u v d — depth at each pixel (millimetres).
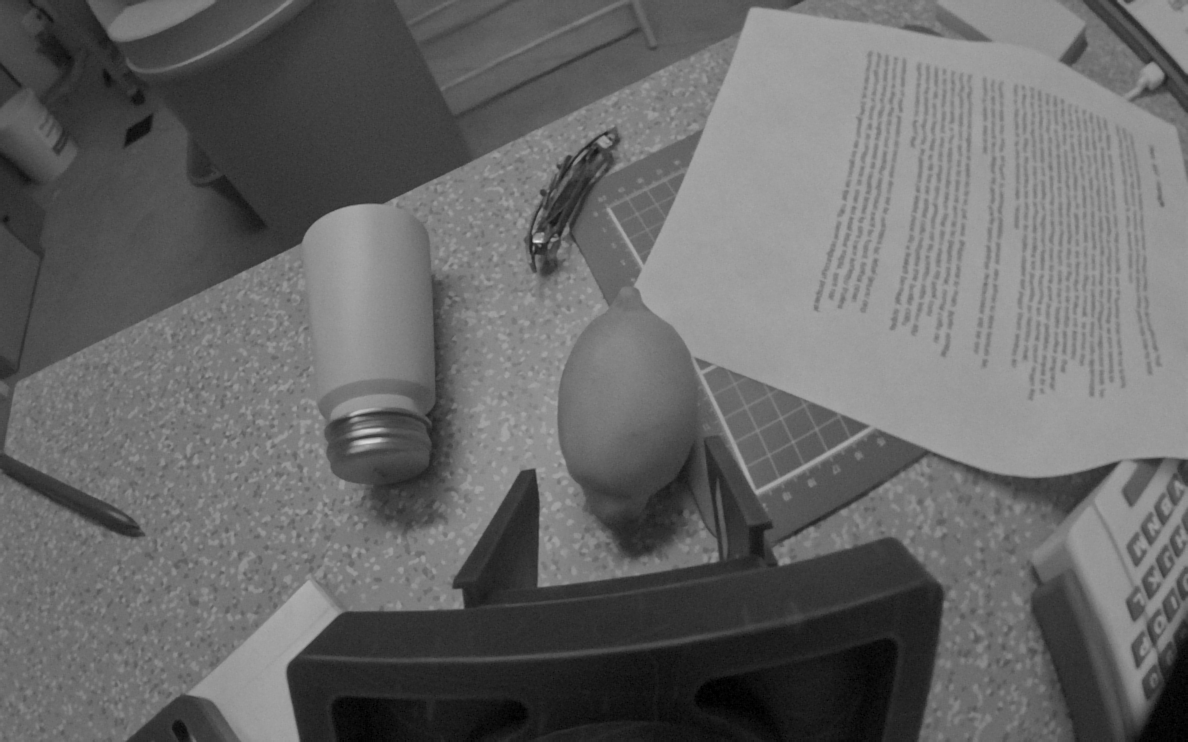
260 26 940
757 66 264
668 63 1448
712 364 206
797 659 58
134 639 269
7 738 264
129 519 306
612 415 178
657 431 171
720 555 129
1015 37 162
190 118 1128
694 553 176
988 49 174
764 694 69
